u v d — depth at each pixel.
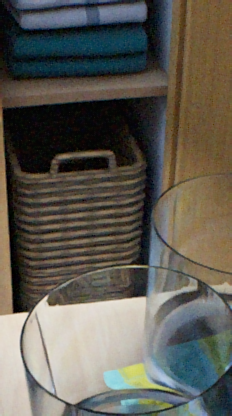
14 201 1.427
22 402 0.436
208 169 1.308
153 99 1.387
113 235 1.472
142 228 1.593
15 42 1.230
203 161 1.297
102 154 1.345
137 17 1.224
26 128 1.673
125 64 1.262
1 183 1.284
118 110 1.539
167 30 1.247
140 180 1.407
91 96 1.254
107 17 1.212
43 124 1.671
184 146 1.274
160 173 1.414
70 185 1.387
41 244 1.461
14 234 1.489
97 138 1.696
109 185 1.395
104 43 1.235
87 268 1.510
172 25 1.182
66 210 1.417
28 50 1.226
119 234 1.473
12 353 0.462
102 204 1.421
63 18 1.200
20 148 1.702
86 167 1.753
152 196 1.487
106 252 1.495
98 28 1.243
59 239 1.463
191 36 1.152
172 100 1.243
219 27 1.148
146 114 1.446
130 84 1.259
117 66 1.262
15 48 1.230
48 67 1.253
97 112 1.659
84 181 1.389
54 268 1.502
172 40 1.194
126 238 1.477
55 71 1.258
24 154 1.718
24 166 1.729
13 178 1.381
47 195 1.396
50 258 1.488
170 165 1.314
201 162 1.298
